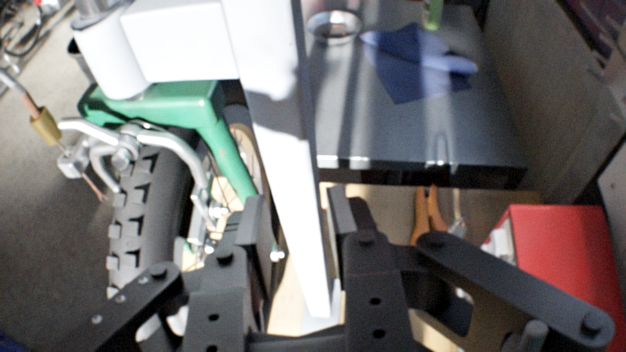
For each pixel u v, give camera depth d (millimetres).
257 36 157
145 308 80
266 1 142
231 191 720
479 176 1524
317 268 371
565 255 356
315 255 344
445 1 2126
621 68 372
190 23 156
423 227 623
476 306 77
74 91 2377
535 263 356
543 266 353
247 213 124
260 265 109
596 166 471
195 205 255
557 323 58
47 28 3249
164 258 214
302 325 536
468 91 832
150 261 204
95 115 214
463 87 835
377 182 1140
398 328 62
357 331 62
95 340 68
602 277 331
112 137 194
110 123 219
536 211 395
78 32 152
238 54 166
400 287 72
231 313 70
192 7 150
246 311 76
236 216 131
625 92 368
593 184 498
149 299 82
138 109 206
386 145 749
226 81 310
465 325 88
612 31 405
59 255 1566
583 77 508
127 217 204
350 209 119
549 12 608
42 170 1926
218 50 169
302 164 231
